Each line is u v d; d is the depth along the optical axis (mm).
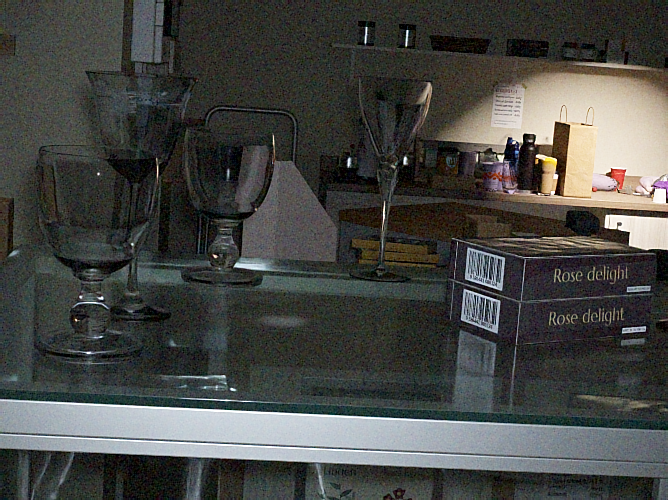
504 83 5820
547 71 5828
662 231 5455
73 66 3025
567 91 5851
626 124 5898
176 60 5067
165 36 3371
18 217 3076
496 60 5801
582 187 5415
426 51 5551
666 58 5809
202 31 5680
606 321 1157
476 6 5753
